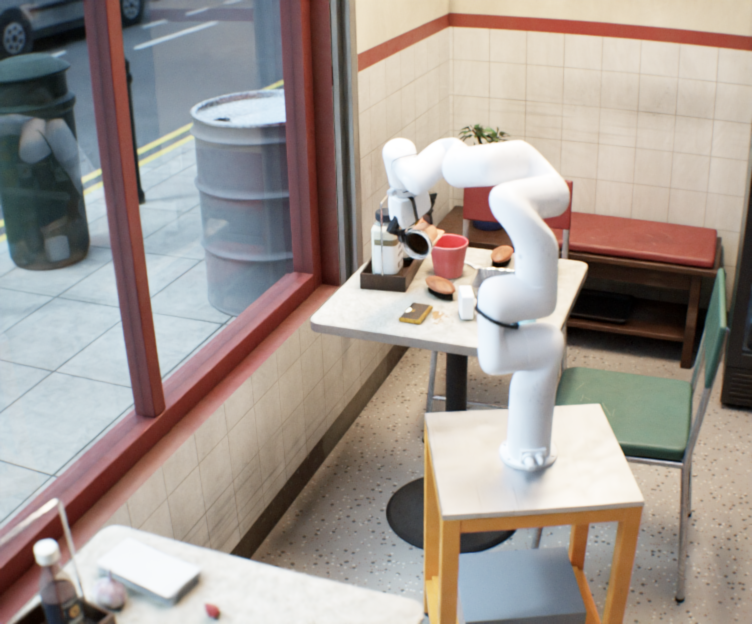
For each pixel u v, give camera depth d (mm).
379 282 2583
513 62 3789
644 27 3535
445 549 1940
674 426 2416
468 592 2220
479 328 1932
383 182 3345
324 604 1503
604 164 3829
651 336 3668
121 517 2065
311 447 3059
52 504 1345
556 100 3791
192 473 2349
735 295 3253
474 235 3795
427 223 2456
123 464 2159
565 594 2195
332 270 3084
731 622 2395
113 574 1552
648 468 3072
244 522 2665
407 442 3269
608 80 3678
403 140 2216
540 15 3666
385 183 3366
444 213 4101
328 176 2948
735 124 3558
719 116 3570
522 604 2172
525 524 1924
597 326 3735
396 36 3266
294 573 1574
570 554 2433
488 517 1909
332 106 2845
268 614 1483
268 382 2696
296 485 2984
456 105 3955
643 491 2960
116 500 2080
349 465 3154
